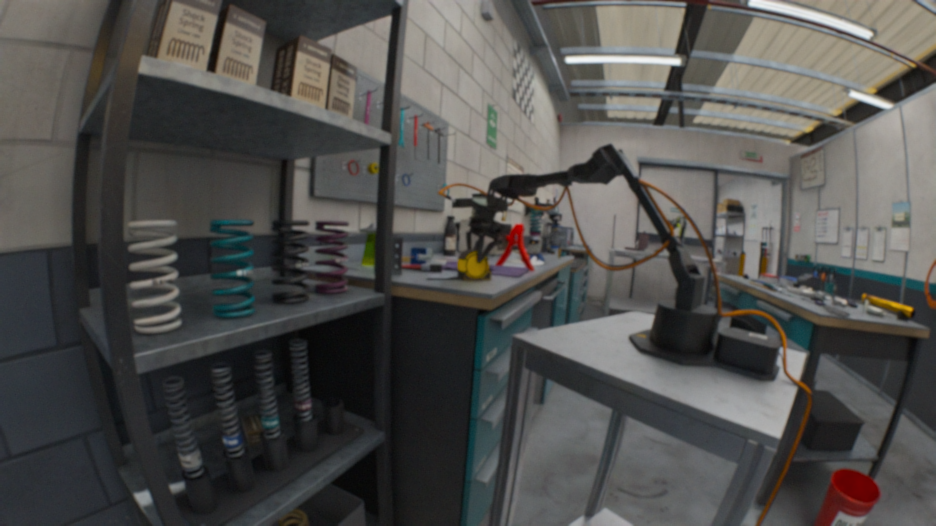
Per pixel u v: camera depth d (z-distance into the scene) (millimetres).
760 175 3942
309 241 1082
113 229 290
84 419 470
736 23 3037
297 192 1010
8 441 288
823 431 896
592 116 8284
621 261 5097
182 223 691
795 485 1015
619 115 7865
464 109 1999
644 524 1053
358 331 951
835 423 863
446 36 1693
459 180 2043
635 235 4897
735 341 469
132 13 238
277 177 933
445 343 836
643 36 4200
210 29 403
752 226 5283
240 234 559
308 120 558
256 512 520
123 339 310
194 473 489
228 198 798
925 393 909
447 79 1767
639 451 1550
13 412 313
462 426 841
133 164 555
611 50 4678
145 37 265
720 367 480
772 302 1277
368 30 1160
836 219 2518
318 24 768
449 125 1859
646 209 620
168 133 537
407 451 929
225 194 788
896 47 1418
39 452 354
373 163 1211
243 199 841
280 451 637
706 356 517
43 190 376
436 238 1864
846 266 2328
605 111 7847
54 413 405
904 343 652
